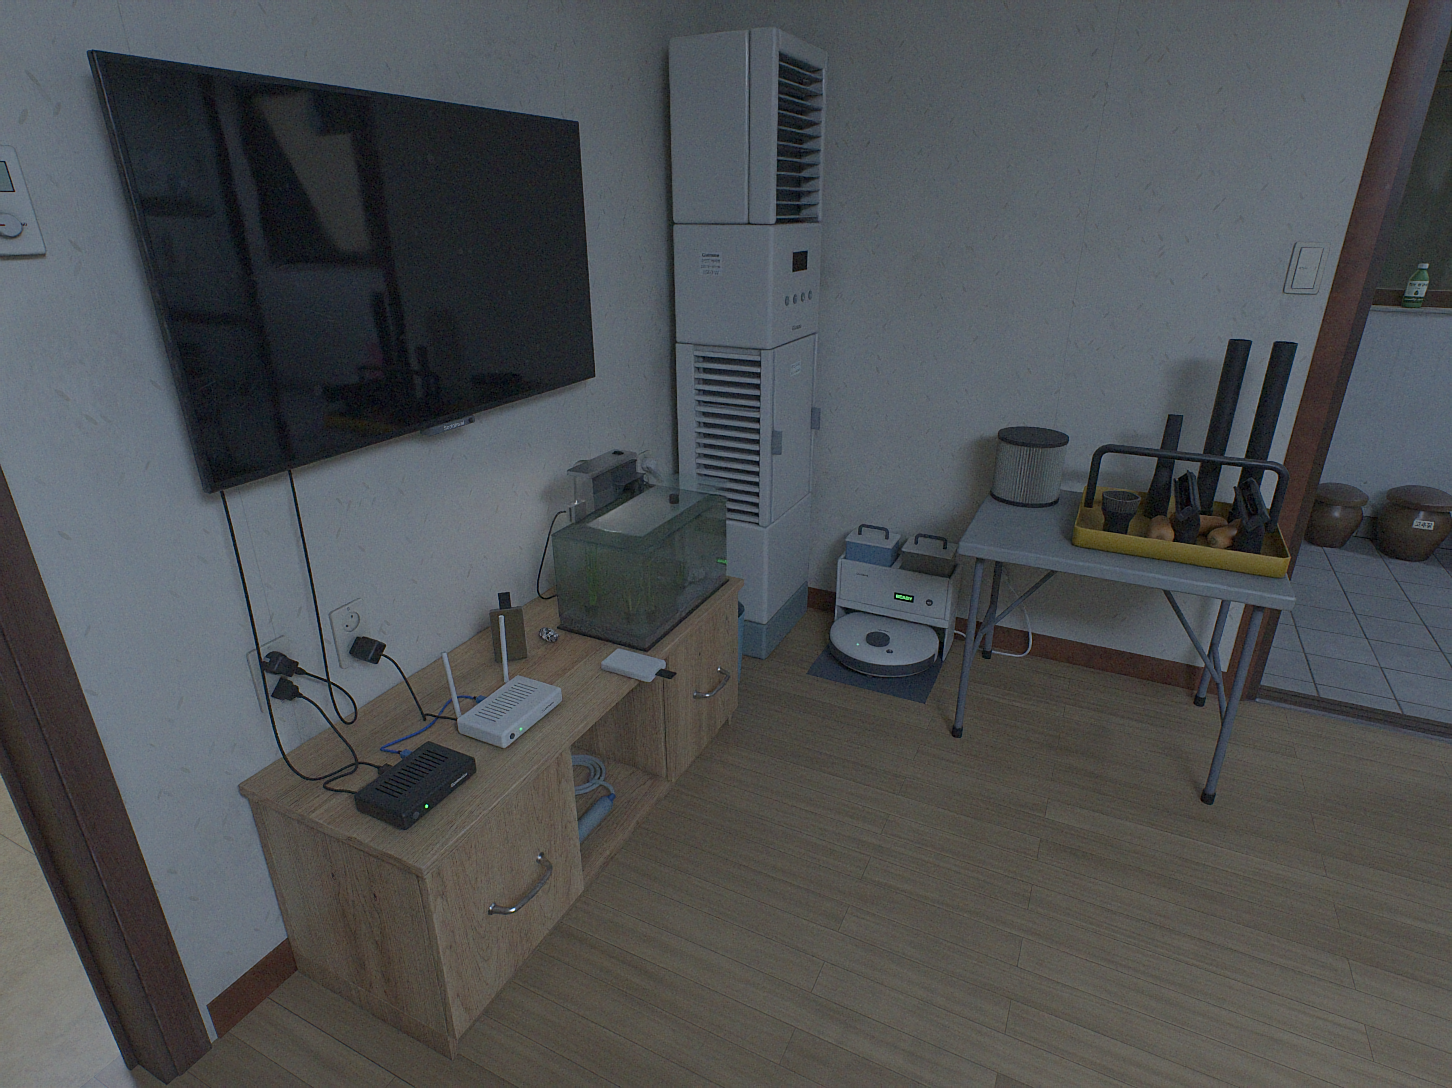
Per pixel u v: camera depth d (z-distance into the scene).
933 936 1.590
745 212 2.083
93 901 1.172
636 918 1.633
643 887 1.708
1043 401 2.310
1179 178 1.990
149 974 1.259
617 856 1.790
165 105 1.018
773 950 1.561
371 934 1.333
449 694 1.587
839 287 2.460
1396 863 1.762
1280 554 1.831
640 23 1.998
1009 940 1.581
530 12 1.660
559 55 1.759
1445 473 3.288
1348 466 3.427
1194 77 1.910
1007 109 2.102
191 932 1.324
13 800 1.134
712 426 2.380
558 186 1.708
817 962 1.536
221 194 1.097
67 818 1.122
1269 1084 1.320
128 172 0.995
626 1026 1.417
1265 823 1.878
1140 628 2.409
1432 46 1.723
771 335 2.175
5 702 1.048
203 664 1.267
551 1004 1.457
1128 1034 1.400
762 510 2.367
